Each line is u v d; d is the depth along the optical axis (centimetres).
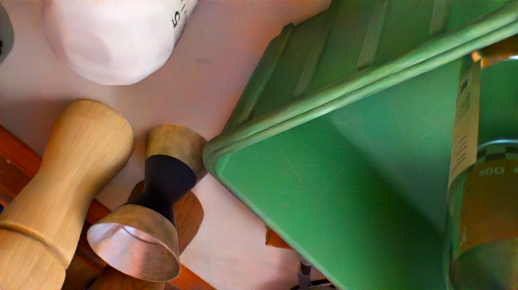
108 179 39.2
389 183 36.3
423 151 34.3
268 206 28.9
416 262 36.3
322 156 32.7
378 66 21.1
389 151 35.0
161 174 38.0
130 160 43.4
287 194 30.0
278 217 29.1
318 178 32.0
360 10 26.4
